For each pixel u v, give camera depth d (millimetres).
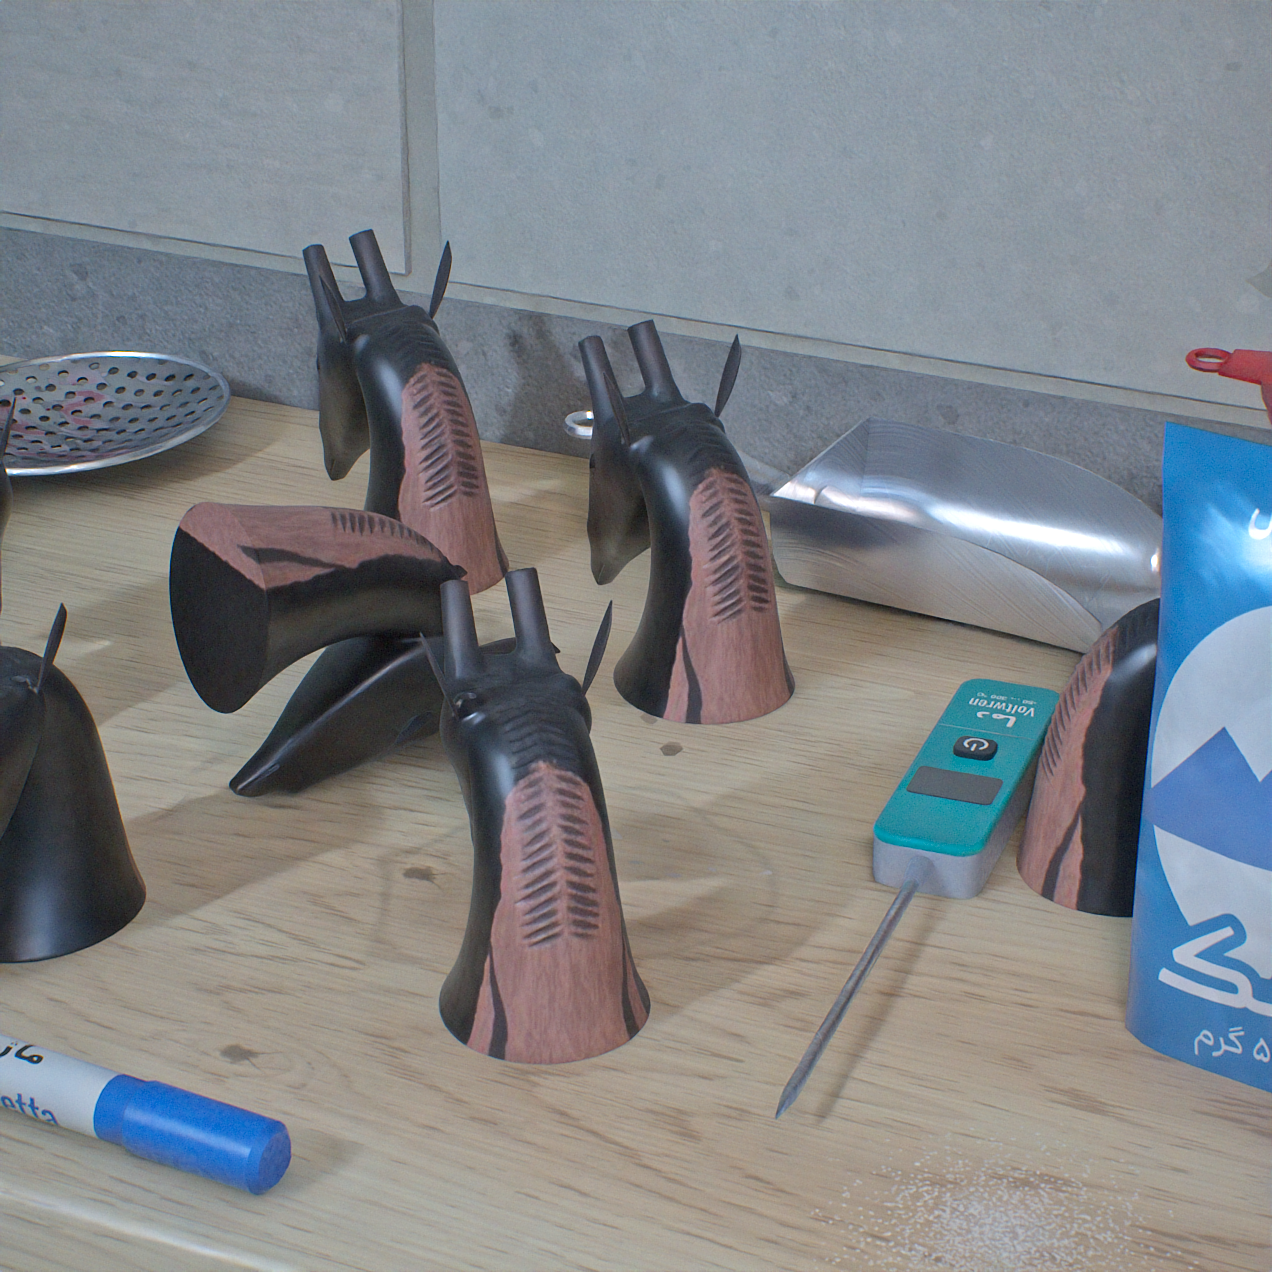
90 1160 788
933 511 1089
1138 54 1030
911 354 1109
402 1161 787
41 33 1203
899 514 1095
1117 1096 811
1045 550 1072
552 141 1132
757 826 933
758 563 981
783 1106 791
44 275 1248
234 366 1228
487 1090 814
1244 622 776
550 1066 824
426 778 959
